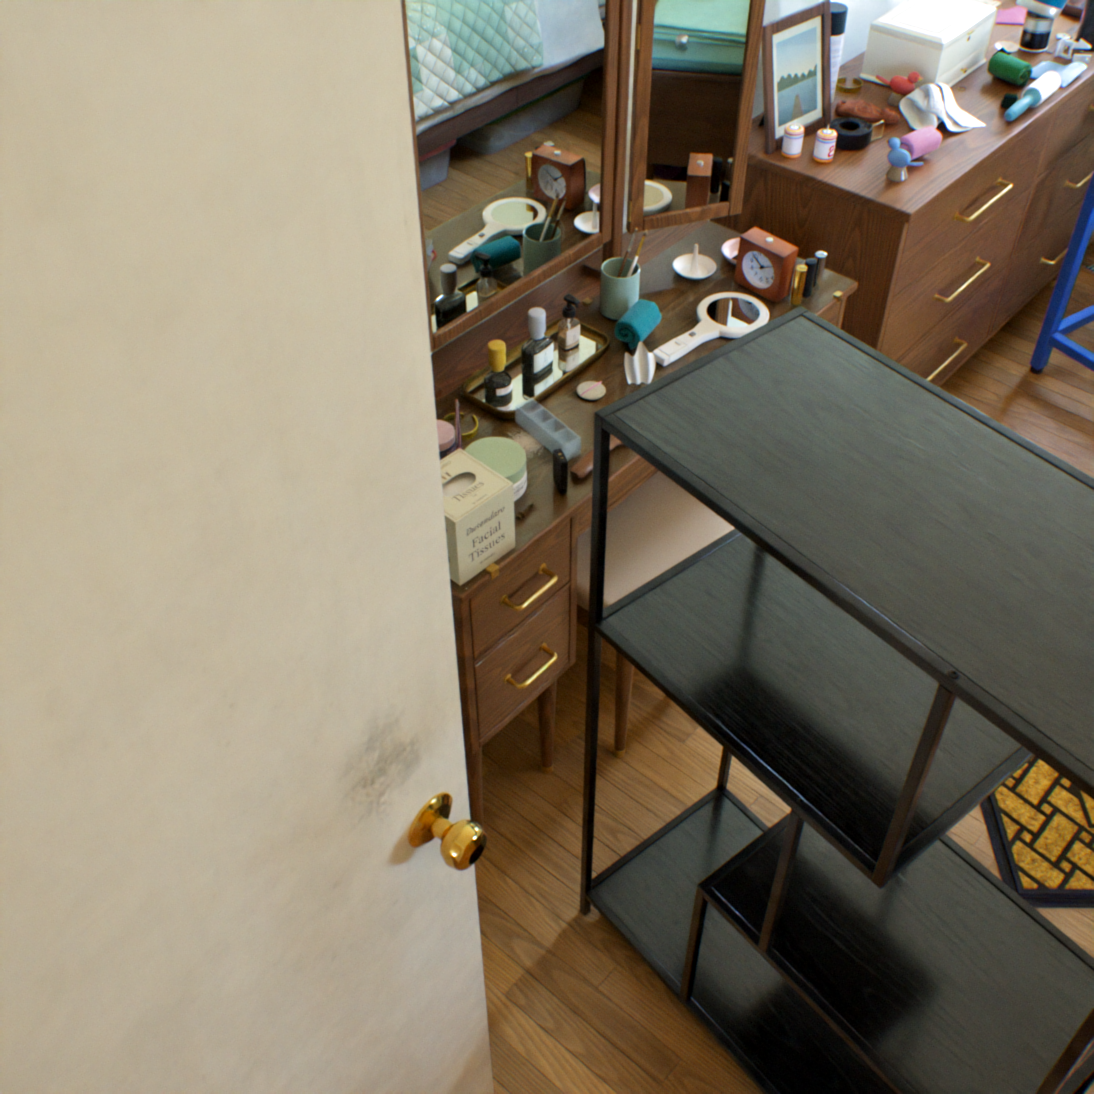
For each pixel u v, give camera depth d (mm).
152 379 719
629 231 2321
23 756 773
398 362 896
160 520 776
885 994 1650
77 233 636
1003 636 1169
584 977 2120
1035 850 2276
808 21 2477
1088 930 2181
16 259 615
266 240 741
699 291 2328
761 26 2124
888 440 1378
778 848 1810
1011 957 1687
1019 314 3567
